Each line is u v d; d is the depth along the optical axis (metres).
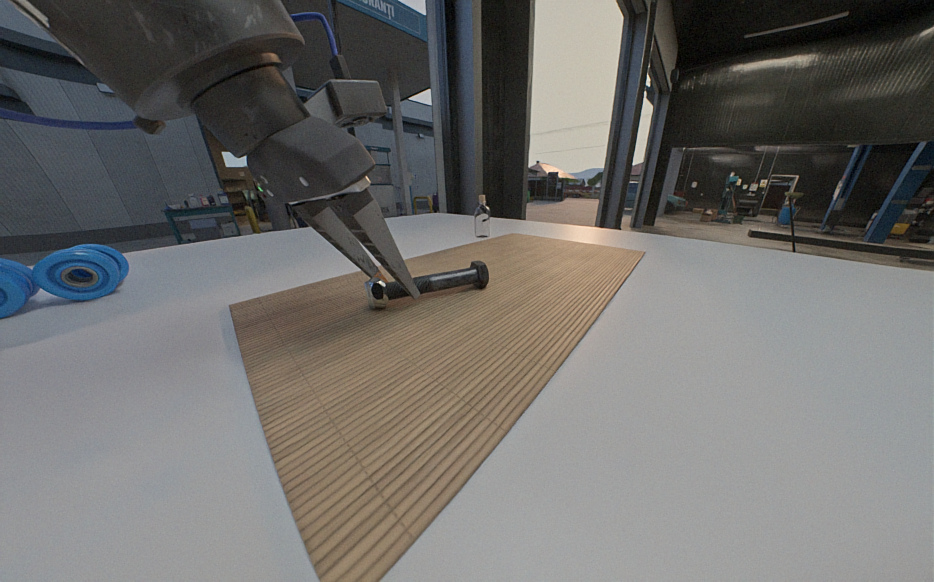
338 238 0.212
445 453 0.107
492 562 0.074
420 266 0.370
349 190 0.144
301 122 0.130
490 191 1.714
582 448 0.111
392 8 4.231
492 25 1.329
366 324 0.212
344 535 0.078
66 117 4.735
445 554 0.076
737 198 11.810
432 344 0.185
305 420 0.121
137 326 0.207
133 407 0.124
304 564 0.071
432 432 0.117
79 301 0.258
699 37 4.540
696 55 5.217
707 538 0.076
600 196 4.061
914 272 0.358
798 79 4.412
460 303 0.251
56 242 5.035
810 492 0.084
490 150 1.604
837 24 3.659
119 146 5.422
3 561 0.066
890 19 3.491
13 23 4.020
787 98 4.618
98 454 0.097
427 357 0.170
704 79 5.430
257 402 0.130
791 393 0.134
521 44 1.384
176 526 0.077
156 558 0.068
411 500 0.089
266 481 0.095
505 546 0.078
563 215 9.830
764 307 0.243
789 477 0.091
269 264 0.401
